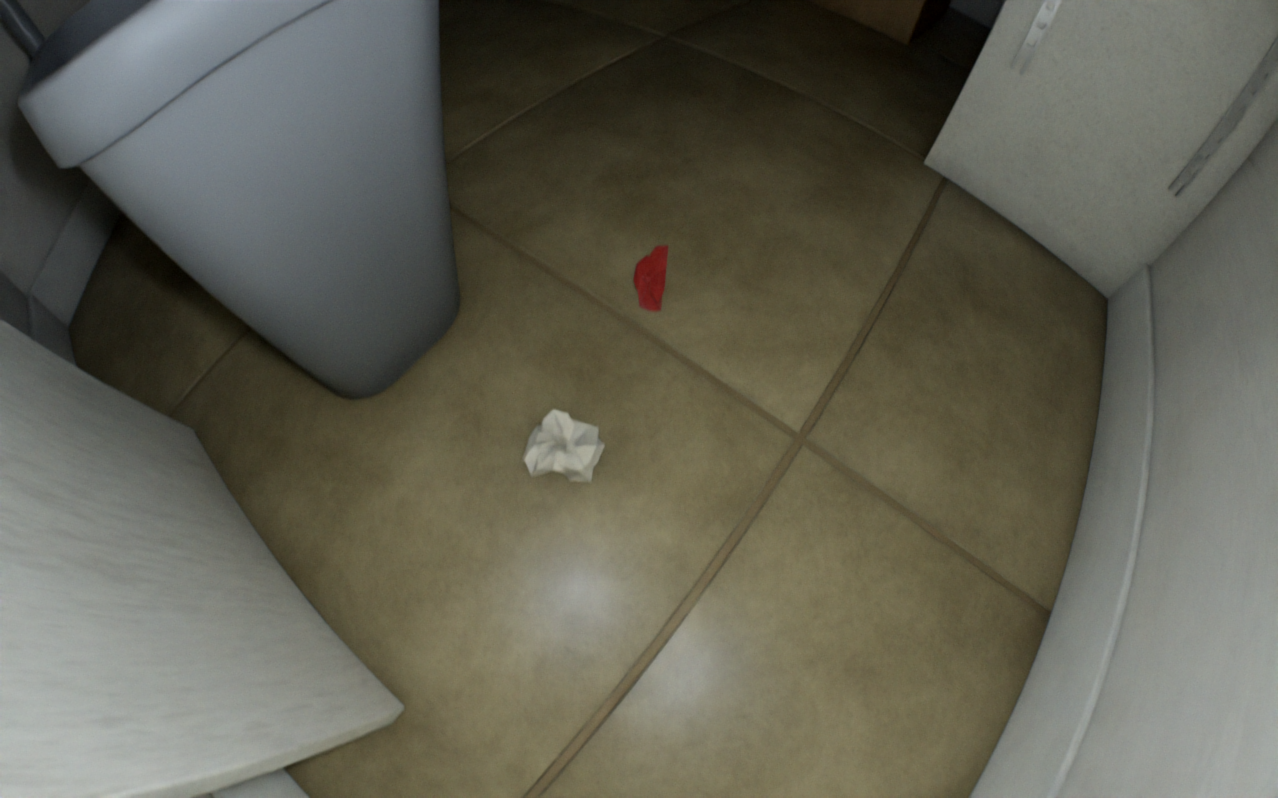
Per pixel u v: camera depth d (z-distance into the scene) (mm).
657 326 428
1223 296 276
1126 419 366
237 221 176
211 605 197
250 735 144
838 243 492
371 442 362
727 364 416
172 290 414
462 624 310
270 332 253
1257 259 232
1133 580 261
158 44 92
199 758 108
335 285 261
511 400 388
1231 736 103
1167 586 222
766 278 461
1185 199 352
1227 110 250
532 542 341
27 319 287
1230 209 286
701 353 419
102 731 76
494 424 378
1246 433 203
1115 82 336
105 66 79
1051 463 395
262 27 123
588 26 684
